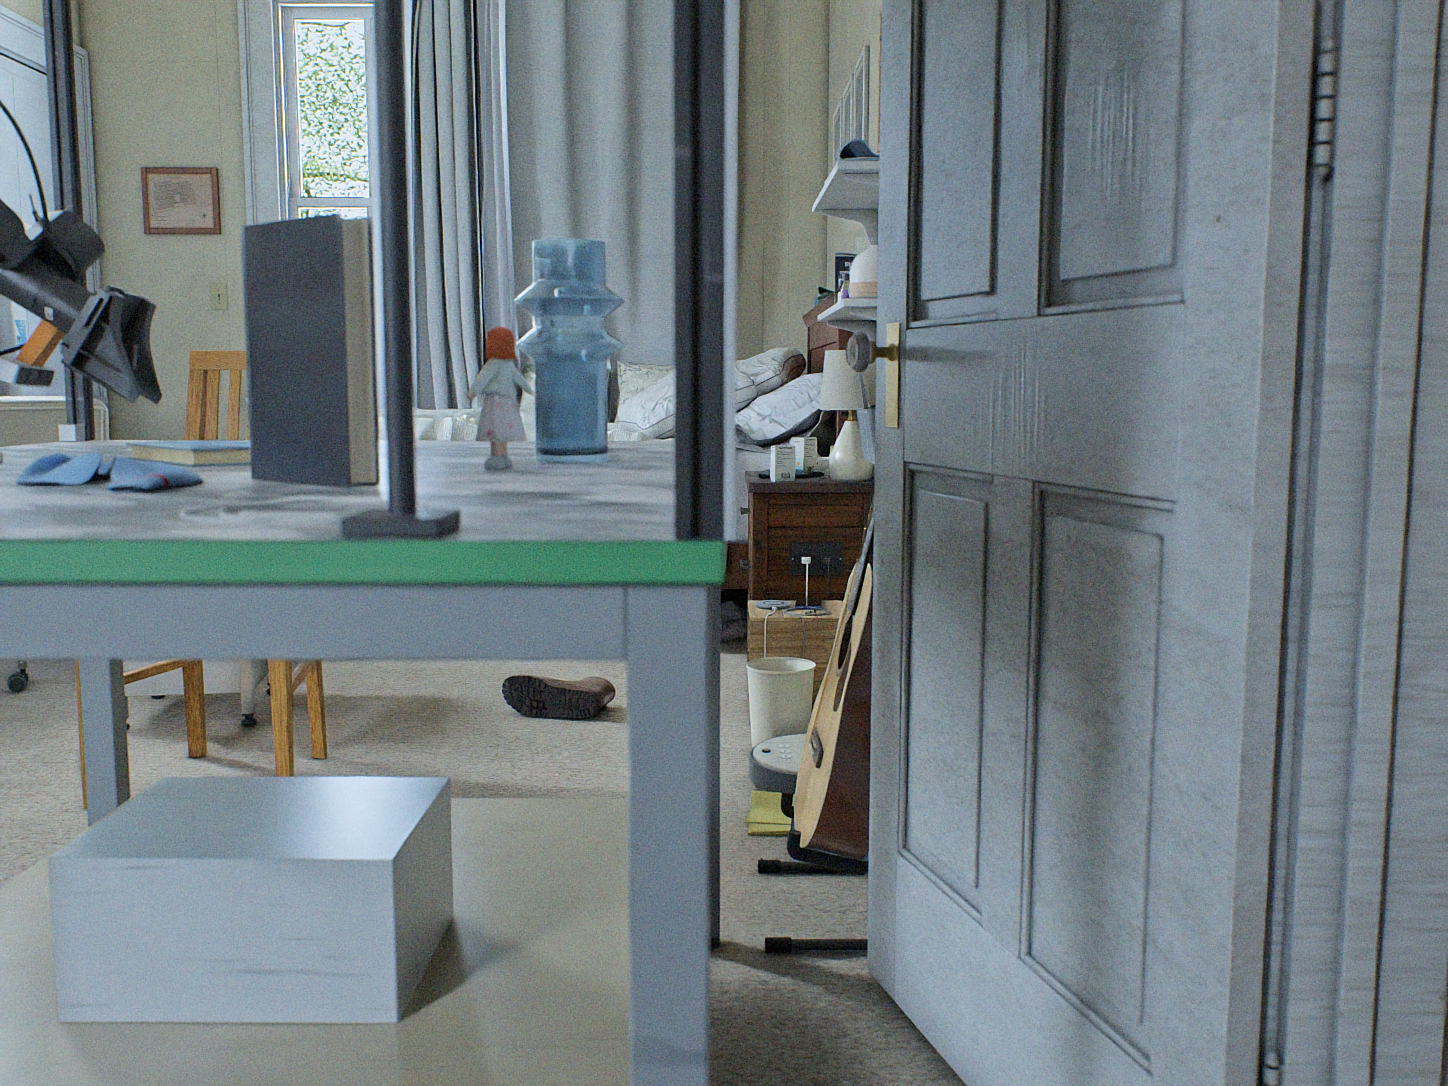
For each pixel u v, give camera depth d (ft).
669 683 2.568
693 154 2.435
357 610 2.555
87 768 6.760
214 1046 4.336
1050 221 4.612
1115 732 4.298
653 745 2.584
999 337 4.956
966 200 5.230
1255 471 3.558
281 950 4.458
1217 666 3.736
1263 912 3.737
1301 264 3.564
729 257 2.436
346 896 4.433
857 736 6.752
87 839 4.604
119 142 19.057
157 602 2.556
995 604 5.057
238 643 2.564
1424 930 3.742
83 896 4.439
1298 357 3.595
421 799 5.048
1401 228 3.464
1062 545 4.589
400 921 4.521
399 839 4.607
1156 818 4.115
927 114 5.562
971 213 5.191
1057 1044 4.695
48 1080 4.124
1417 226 3.463
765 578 12.448
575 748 10.632
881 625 6.190
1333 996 3.765
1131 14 4.083
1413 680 3.653
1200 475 3.785
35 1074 4.160
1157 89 3.963
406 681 13.004
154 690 11.129
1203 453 3.769
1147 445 4.039
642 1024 2.655
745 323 19.407
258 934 4.452
